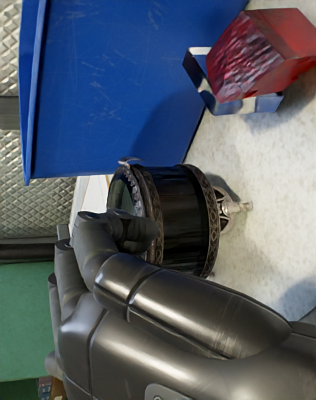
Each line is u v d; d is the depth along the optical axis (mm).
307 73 221
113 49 263
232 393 97
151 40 267
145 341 114
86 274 127
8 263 1188
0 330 958
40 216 1049
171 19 259
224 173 315
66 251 170
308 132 225
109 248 136
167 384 107
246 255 290
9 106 717
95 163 342
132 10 245
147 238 185
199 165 353
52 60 254
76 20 238
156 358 110
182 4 252
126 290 117
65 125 300
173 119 332
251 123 278
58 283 154
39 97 273
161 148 354
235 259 304
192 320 107
